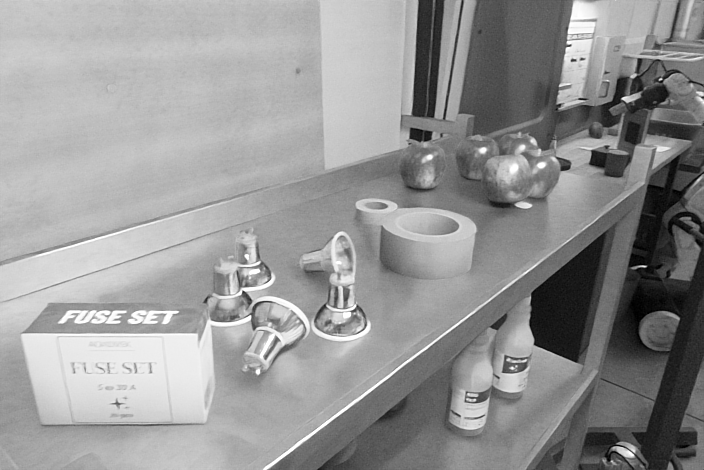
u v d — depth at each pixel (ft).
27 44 2.111
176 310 1.371
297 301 1.959
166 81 2.613
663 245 11.514
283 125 3.309
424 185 3.125
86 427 1.360
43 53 2.165
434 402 3.488
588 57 9.506
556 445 6.530
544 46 6.257
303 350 1.688
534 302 8.341
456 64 4.895
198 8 2.592
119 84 2.446
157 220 2.262
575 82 9.362
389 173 3.421
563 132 9.720
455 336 1.742
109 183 2.594
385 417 3.347
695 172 10.239
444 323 1.733
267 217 2.695
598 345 3.691
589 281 7.702
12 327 1.749
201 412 1.368
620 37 9.858
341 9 3.296
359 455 3.060
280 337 1.595
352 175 3.147
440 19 3.913
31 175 2.310
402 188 3.185
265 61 3.017
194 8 2.577
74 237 2.566
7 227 2.318
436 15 3.896
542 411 3.444
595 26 9.323
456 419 3.200
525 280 2.100
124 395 1.333
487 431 3.266
